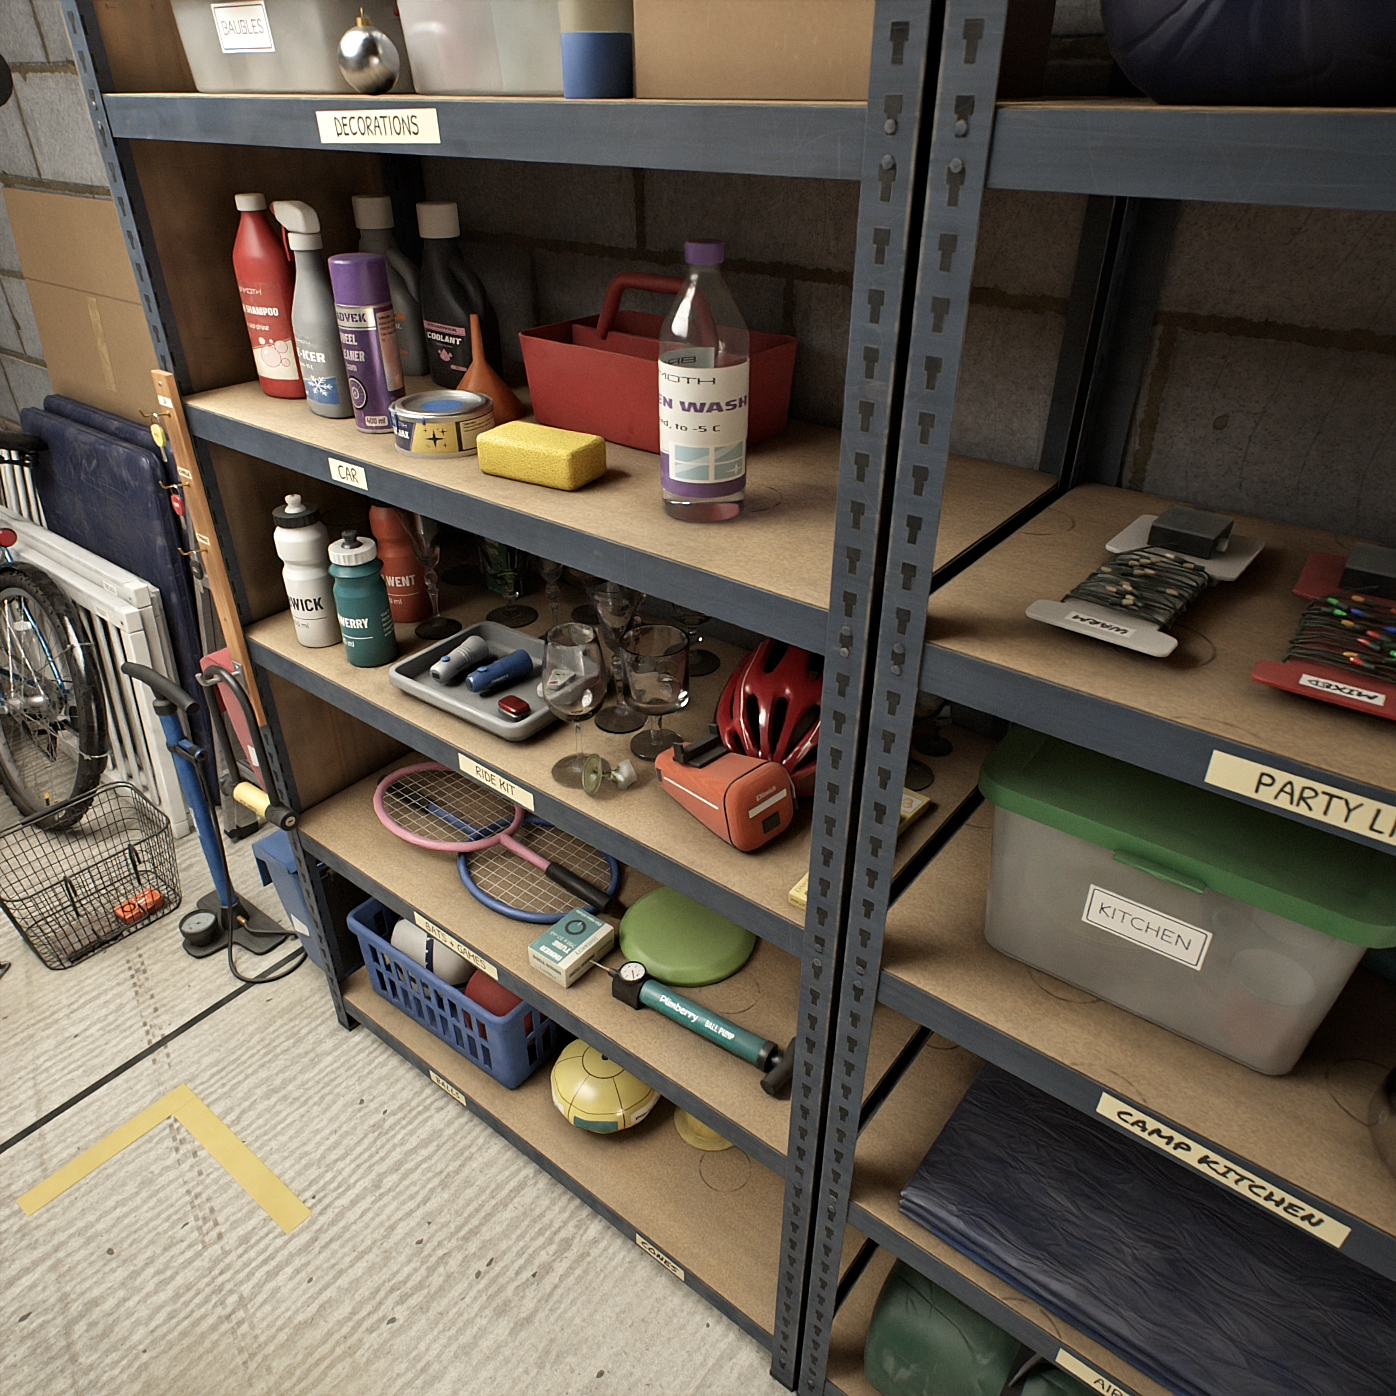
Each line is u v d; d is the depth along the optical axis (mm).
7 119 2272
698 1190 1628
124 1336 1533
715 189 1240
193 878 2414
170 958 2194
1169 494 1059
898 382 714
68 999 2097
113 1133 1828
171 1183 1746
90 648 2316
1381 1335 1003
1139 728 703
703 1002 1423
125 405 2402
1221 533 873
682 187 1268
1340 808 640
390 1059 1967
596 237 1384
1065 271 1031
